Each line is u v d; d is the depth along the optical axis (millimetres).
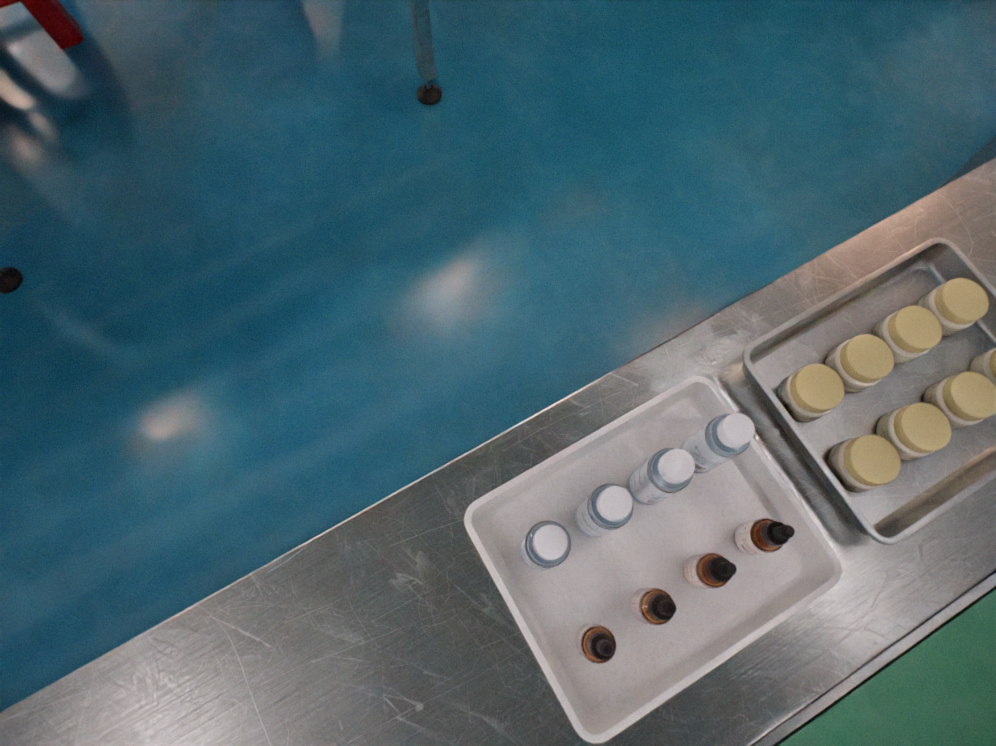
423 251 1642
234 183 1697
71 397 1501
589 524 594
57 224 1648
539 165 1733
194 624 635
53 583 1369
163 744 601
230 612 639
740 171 1739
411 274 1621
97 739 602
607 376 727
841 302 741
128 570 1380
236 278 1608
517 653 632
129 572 1379
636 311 1599
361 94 1799
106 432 1476
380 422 1495
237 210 1671
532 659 631
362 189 1699
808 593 620
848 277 773
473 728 610
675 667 622
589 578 652
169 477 1445
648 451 696
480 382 1531
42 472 1444
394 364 1542
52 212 1659
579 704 614
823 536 635
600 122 1783
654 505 677
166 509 1423
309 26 1874
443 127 1768
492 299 1602
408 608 644
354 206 1681
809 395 671
